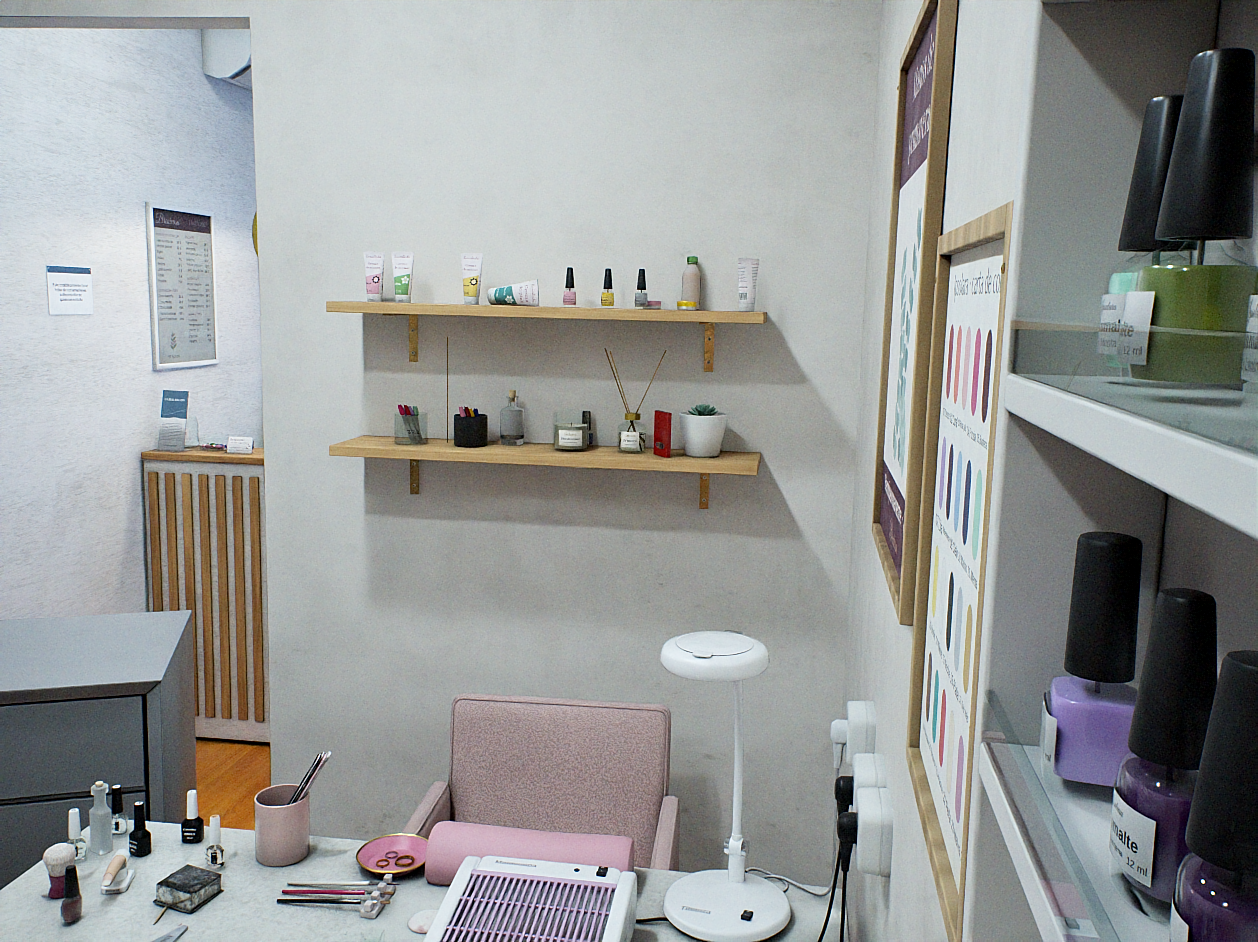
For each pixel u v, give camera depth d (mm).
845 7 2228
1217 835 220
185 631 2332
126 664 2083
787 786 2477
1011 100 707
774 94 2271
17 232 3259
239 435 4569
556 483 2460
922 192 1155
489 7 2335
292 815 1673
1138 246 305
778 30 2253
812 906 1601
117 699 2004
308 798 1702
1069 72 343
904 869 1109
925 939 935
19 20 2532
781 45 2256
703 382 2377
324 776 2650
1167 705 266
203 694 3985
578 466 2252
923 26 1199
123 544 3824
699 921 1510
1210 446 180
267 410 2540
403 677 2583
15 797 1985
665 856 1990
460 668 2558
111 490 3744
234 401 4516
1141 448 215
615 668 2500
